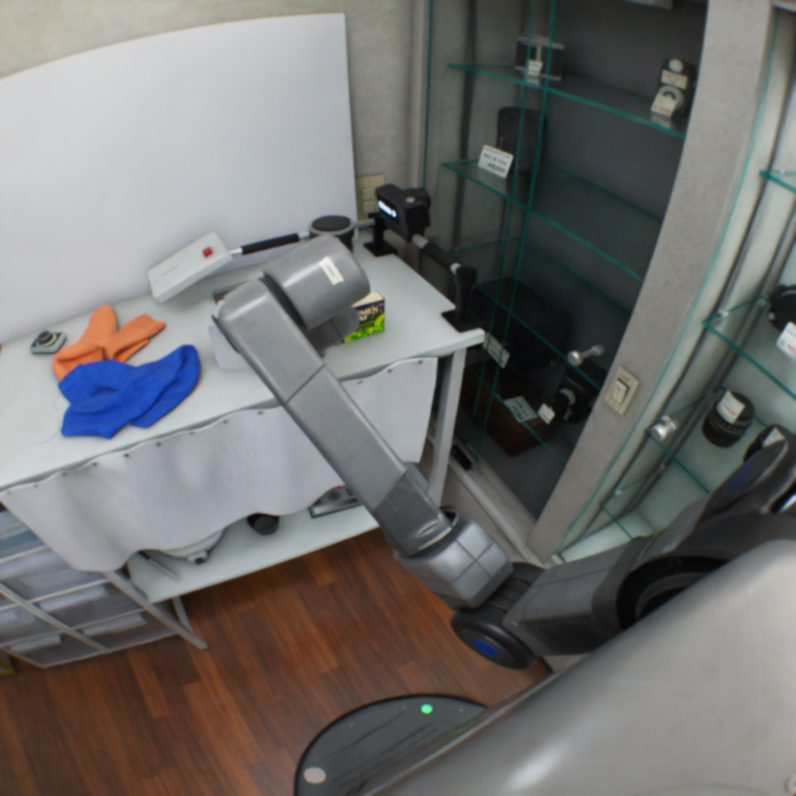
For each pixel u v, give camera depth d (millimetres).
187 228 908
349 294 475
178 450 739
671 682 98
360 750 985
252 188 915
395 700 1094
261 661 1383
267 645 1426
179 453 745
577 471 939
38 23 503
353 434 474
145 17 595
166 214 870
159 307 920
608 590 324
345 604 1545
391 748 989
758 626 106
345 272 462
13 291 803
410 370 840
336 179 980
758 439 716
